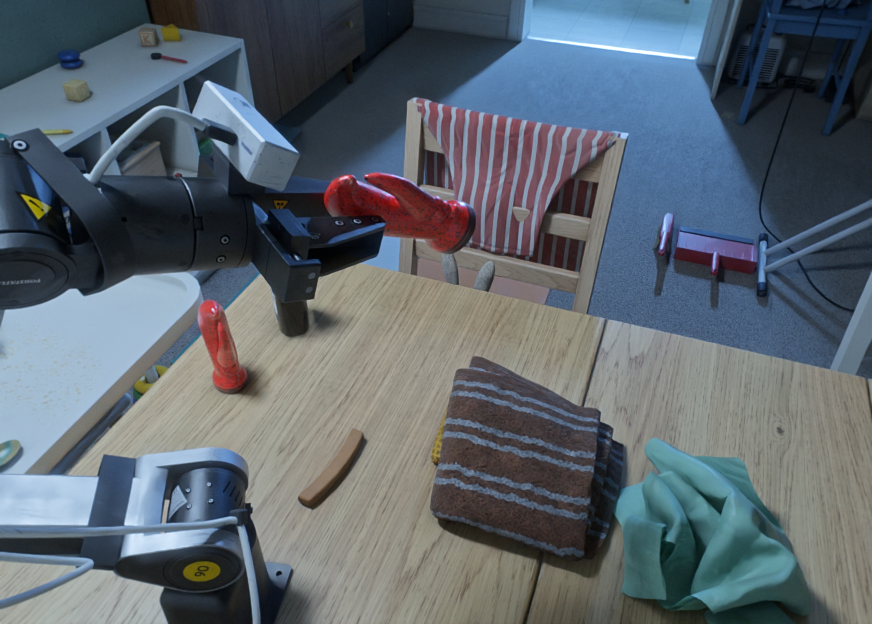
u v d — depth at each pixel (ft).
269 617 2.056
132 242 1.287
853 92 11.044
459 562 2.206
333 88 11.191
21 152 1.239
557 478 2.272
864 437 2.622
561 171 3.766
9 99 5.726
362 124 10.225
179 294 3.166
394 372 2.847
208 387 2.778
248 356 2.915
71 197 1.236
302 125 10.161
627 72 11.821
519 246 4.102
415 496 2.390
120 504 1.736
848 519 2.352
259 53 8.476
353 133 9.998
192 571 1.730
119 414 3.544
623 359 2.920
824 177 9.133
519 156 3.838
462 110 3.831
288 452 2.531
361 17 10.780
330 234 1.481
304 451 2.535
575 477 2.274
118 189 1.290
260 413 2.674
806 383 2.830
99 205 1.253
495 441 2.333
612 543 2.265
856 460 2.540
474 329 3.057
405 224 1.665
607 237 8.038
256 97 8.617
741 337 6.742
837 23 9.299
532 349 2.961
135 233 1.290
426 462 2.499
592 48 12.671
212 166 1.592
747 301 7.164
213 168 1.585
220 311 2.588
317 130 10.048
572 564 2.207
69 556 1.714
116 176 1.324
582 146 3.657
